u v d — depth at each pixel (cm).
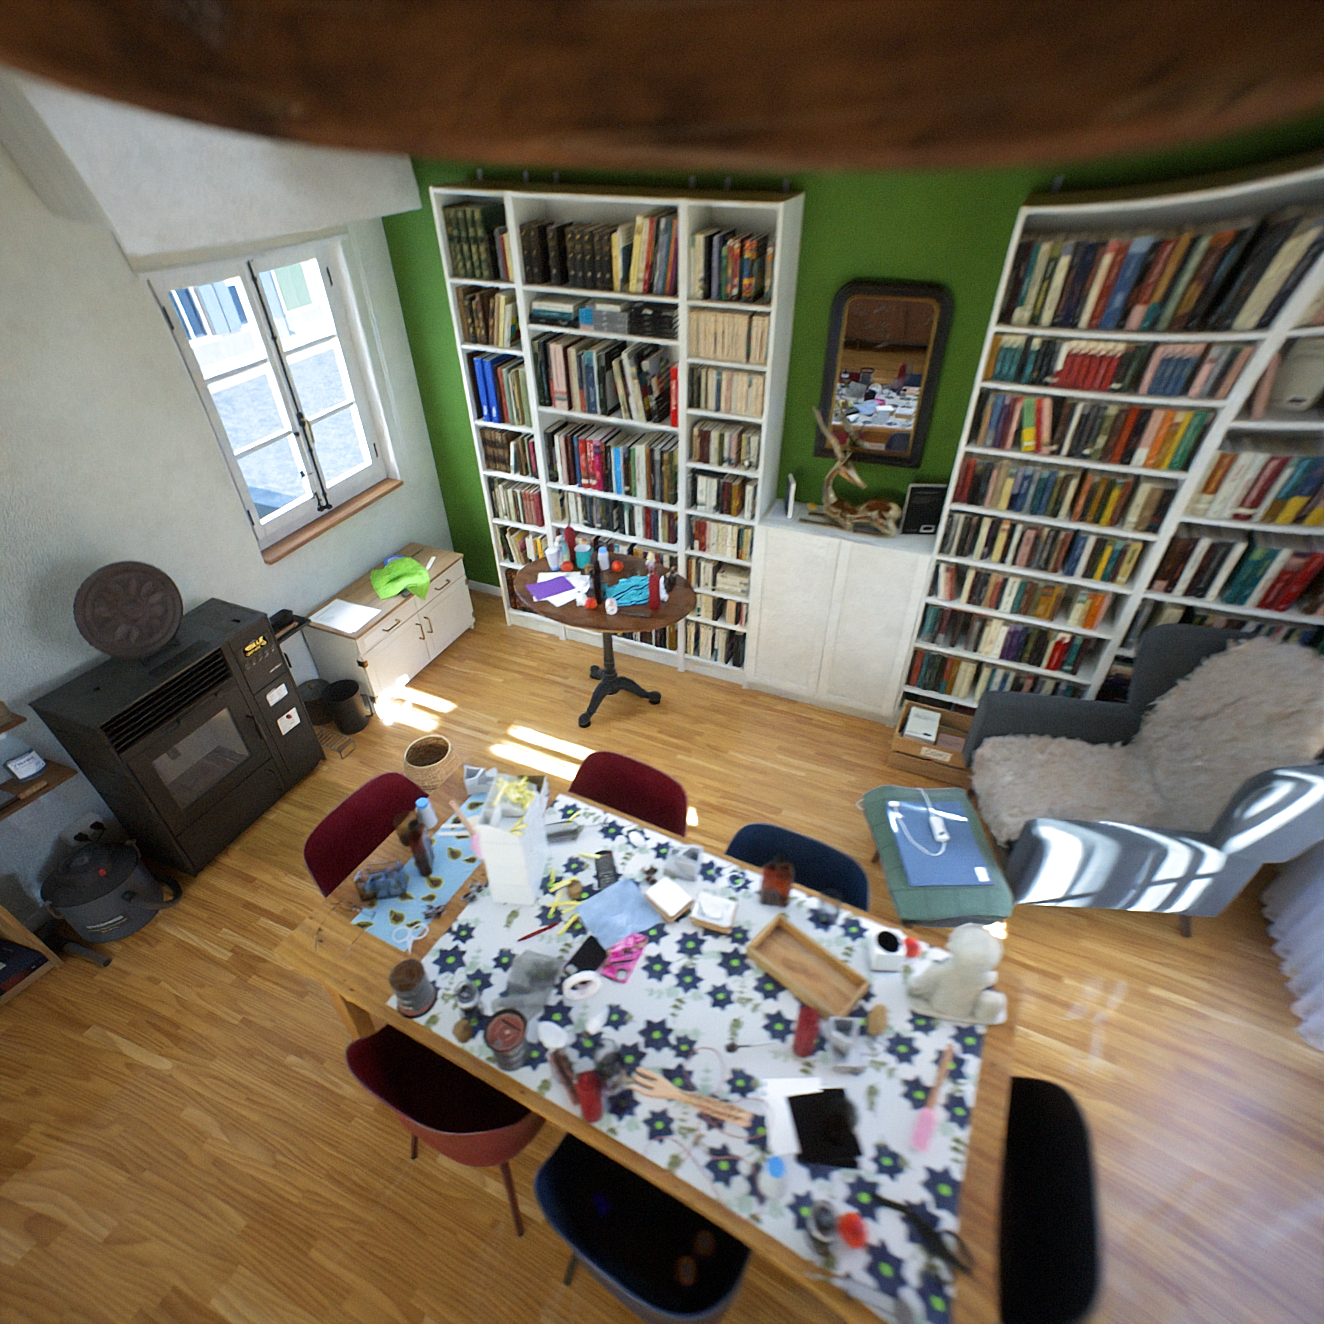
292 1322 224.2
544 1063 196.7
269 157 296.8
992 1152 180.0
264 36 129.2
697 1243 186.8
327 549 405.7
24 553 280.7
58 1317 234.3
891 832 299.3
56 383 277.9
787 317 322.3
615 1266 189.5
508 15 109.4
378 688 410.8
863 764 381.3
